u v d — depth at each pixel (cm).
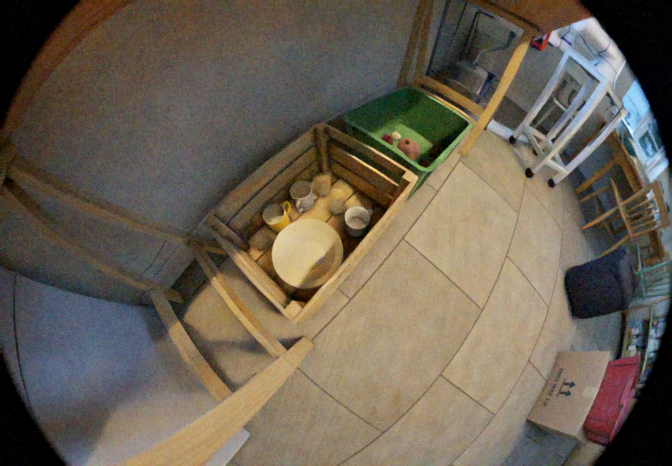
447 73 128.8
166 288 57.1
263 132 61.0
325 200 77.1
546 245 66.4
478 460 32.1
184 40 19.9
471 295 62.6
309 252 62.8
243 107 47.7
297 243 63.7
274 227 66.9
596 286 31.8
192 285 68.5
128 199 35.1
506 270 64.6
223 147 52.8
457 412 46.3
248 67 38.1
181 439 9.2
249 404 21.6
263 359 58.7
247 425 48.7
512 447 29.3
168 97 28.2
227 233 55.8
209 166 53.4
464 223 72.9
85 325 21.7
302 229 64.1
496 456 29.9
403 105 82.4
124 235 39.0
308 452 44.5
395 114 84.4
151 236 48.8
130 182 33.2
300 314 39.9
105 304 34.4
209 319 63.7
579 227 68.0
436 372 54.0
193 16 16.0
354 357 58.3
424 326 60.4
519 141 94.6
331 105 75.3
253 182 55.2
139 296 54.9
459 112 70.9
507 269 64.7
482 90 94.3
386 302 64.3
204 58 27.4
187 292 67.5
